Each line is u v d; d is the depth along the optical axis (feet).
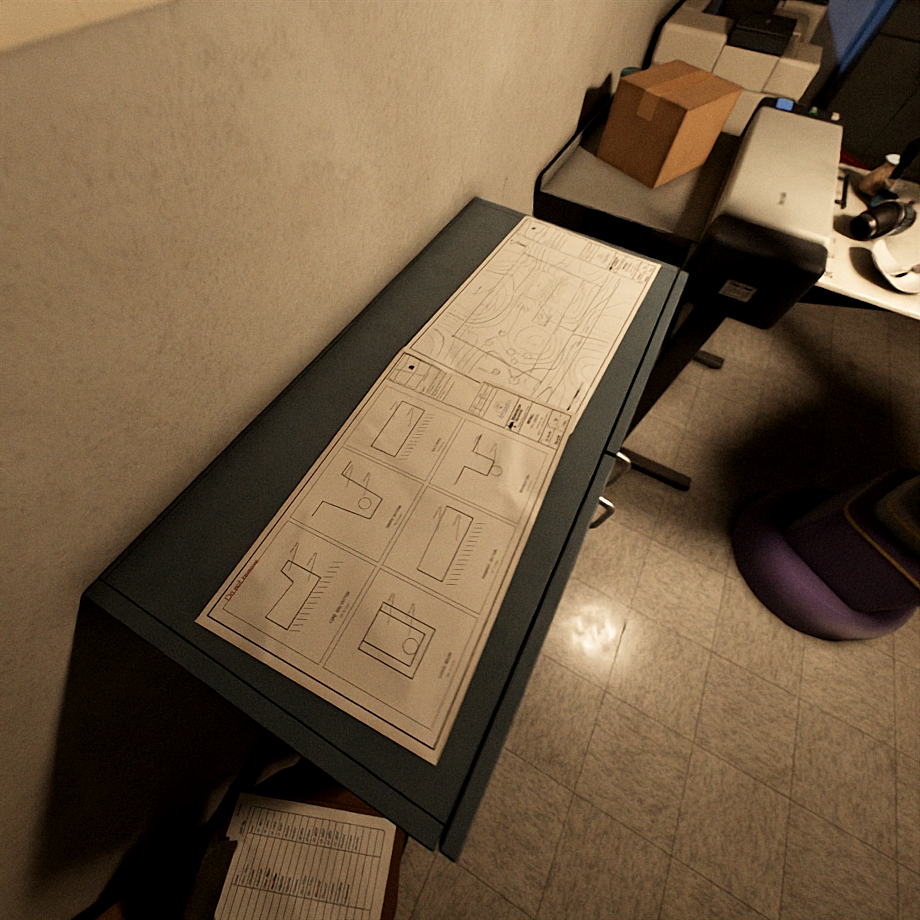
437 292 2.107
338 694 1.201
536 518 1.511
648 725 4.126
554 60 2.737
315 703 1.190
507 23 2.033
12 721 1.296
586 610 4.654
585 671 4.342
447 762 1.136
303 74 1.196
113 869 2.306
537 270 2.227
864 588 3.993
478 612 1.332
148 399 1.218
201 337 1.284
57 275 0.896
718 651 4.504
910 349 7.080
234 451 1.590
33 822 1.578
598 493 1.581
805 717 4.227
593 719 4.129
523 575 1.404
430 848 1.046
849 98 9.497
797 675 4.421
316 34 1.177
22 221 0.809
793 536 4.473
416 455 1.613
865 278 3.094
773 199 3.074
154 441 1.301
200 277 1.193
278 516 1.464
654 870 3.587
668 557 5.012
